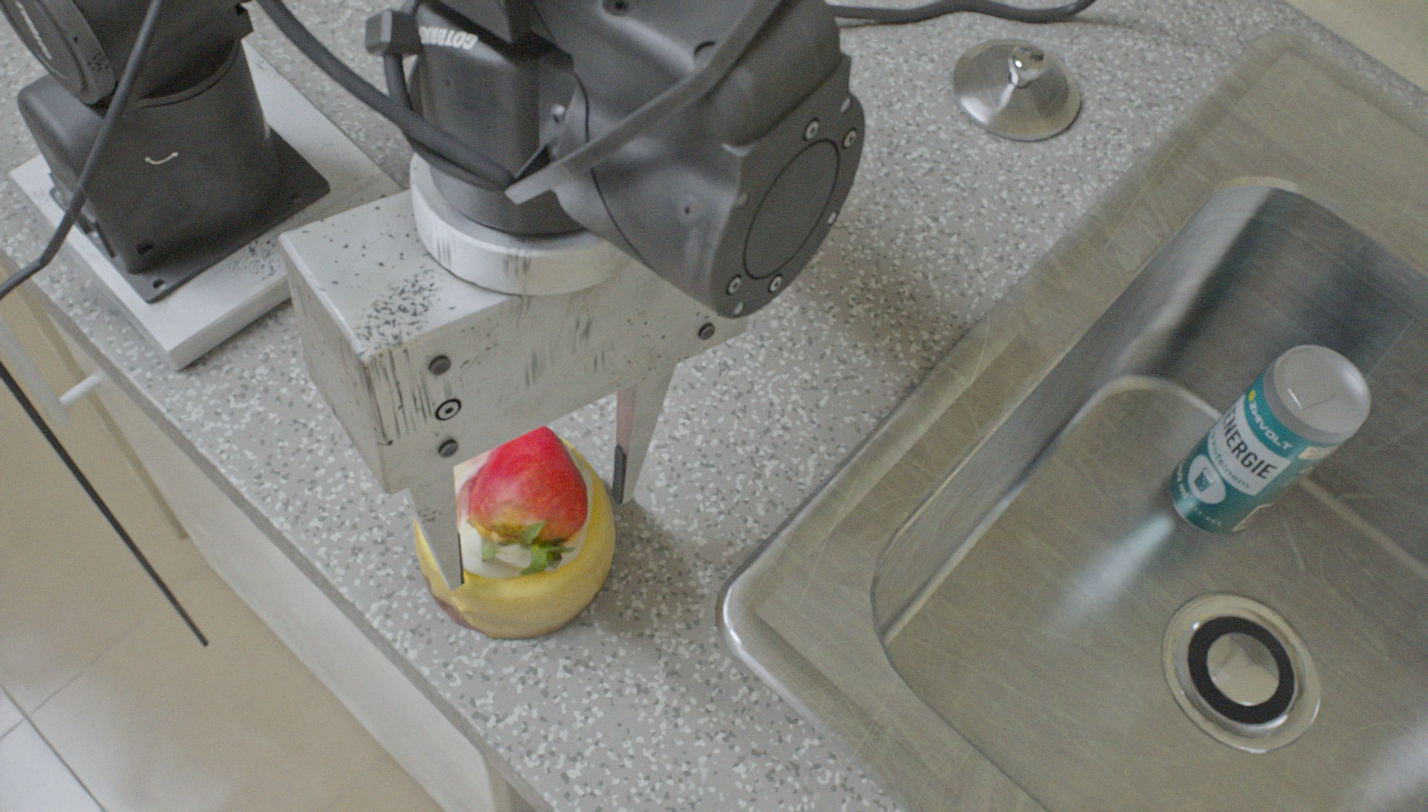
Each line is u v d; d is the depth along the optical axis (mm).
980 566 720
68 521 1446
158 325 534
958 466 556
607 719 486
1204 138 665
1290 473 665
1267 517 754
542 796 470
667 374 442
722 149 256
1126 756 673
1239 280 715
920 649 692
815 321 587
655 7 256
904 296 599
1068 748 672
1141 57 694
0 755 1312
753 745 487
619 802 471
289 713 1365
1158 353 775
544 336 351
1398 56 707
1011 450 652
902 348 585
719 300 282
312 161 584
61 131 476
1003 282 609
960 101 660
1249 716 691
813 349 580
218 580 1430
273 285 550
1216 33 710
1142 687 693
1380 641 721
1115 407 782
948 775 486
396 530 516
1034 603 712
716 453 548
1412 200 659
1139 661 701
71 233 552
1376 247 648
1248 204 670
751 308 300
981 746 668
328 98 624
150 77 478
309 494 520
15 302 1580
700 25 253
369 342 319
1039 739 673
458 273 336
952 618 702
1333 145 672
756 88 249
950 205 630
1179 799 665
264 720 1359
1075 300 605
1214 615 719
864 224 619
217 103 499
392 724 1100
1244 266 706
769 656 501
